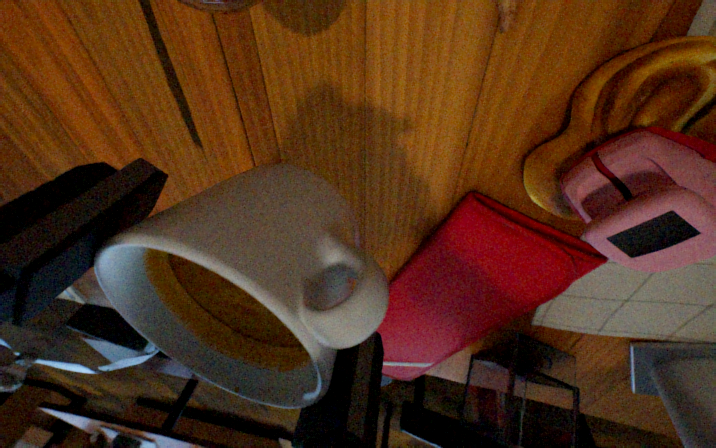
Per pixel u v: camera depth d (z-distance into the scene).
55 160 0.443
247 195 0.080
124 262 0.083
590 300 0.391
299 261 0.072
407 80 0.268
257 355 0.106
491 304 0.389
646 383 0.460
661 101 0.208
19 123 0.410
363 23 0.248
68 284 0.075
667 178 0.195
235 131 0.343
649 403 0.507
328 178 0.357
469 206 0.316
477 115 0.275
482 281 0.367
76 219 0.065
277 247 0.070
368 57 0.264
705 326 0.377
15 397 5.171
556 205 0.270
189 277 0.097
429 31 0.242
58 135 0.409
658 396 0.489
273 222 0.075
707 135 0.206
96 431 2.222
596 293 0.381
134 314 0.095
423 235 0.382
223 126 0.343
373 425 0.084
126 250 0.077
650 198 0.180
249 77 0.299
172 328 0.102
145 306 0.096
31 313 0.068
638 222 0.186
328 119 0.309
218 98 0.321
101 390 5.039
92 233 0.067
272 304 0.062
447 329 0.445
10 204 0.064
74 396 5.571
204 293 0.100
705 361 0.395
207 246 0.063
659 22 0.214
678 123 0.211
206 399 4.152
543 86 0.250
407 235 0.388
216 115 0.335
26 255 0.058
